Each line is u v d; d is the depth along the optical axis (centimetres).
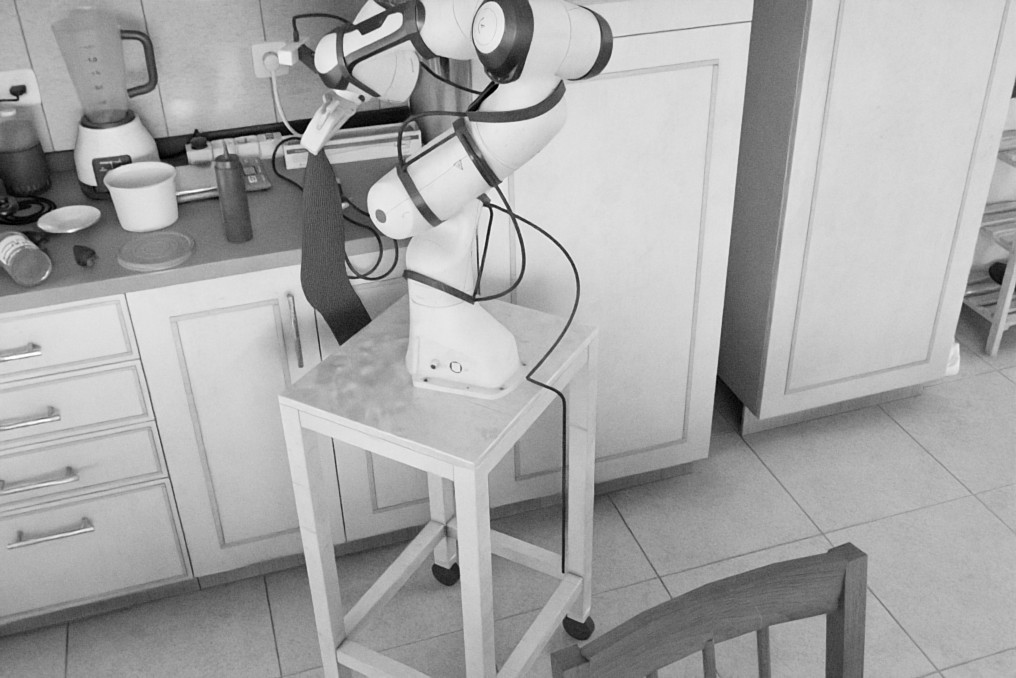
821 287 267.4
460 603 244.8
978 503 270.4
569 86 207.0
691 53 211.8
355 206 218.3
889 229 264.9
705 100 218.2
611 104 211.8
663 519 267.8
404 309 200.8
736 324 286.6
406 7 157.6
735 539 261.0
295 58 183.5
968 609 240.0
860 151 249.8
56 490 215.7
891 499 272.5
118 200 209.2
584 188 219.6
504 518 269.4
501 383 177.3
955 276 280.6
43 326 197.4
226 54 241.1
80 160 222.1
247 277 205.5
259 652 233.7
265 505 234.3
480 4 150.1
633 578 250.5
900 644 231.8
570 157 214.9
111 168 220.0
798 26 232.4
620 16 203.0
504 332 179.4
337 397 176.4
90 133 219.7
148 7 230.9
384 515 246.6
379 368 183.6
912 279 276.1
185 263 200.8
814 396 286.4
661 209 228.3
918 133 252.6
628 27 204.7
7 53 226.6
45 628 241.0
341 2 243.4
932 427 298.0
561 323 195.2
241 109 248.4
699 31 209.9
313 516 189.0
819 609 132.2
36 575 224.4
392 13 159.6
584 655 117.7
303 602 246.1
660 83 213.0
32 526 218.1
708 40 211.6
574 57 145.3
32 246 193.2
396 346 189.6
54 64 230.6
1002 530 261.8
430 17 156.5
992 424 298.6
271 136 244.7
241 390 217.7
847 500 272.5
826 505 271.0
